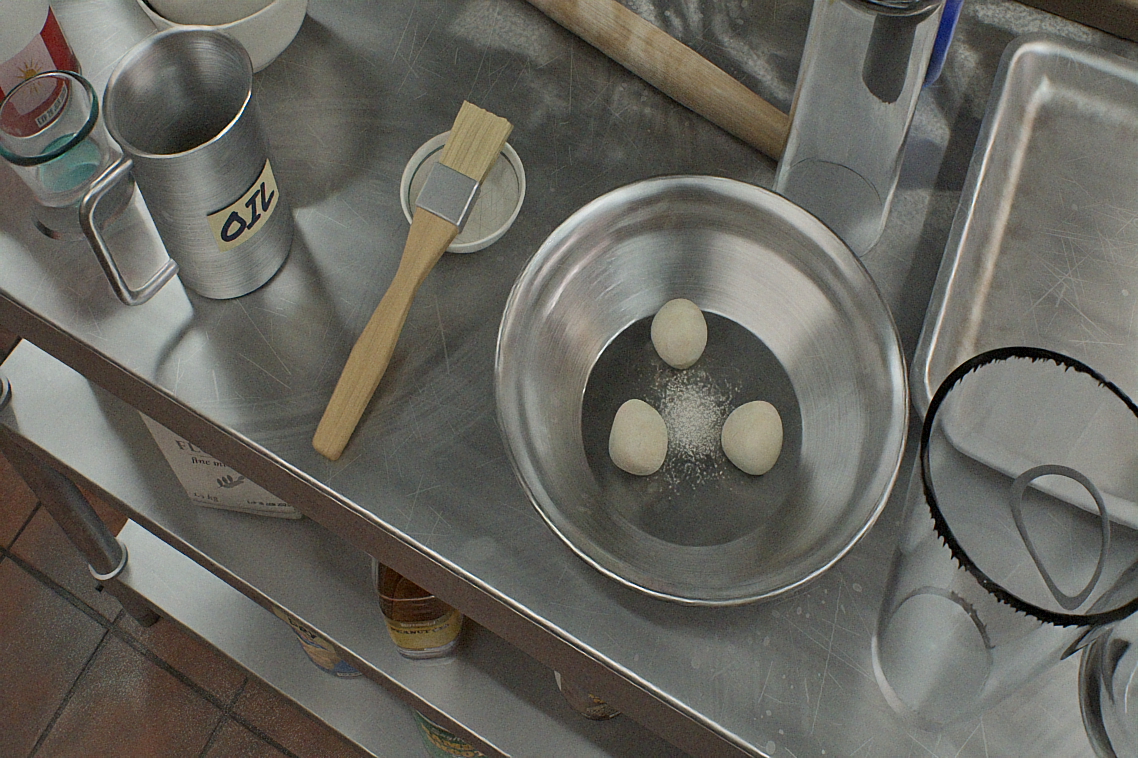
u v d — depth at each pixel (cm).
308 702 118.2
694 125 63.2
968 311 56.0
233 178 52.3
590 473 51.8
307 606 90.2
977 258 57.3
